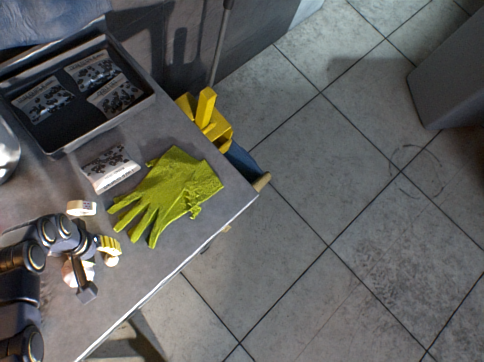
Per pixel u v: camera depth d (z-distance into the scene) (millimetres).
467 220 2049
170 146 939
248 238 1802
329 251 1855
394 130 2156
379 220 1957
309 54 2225
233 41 1784
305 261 1816
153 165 910
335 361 1697
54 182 862
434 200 2053
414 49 2377
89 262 762
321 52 2245
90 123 917
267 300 1726
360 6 2414
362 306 1797
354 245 1888
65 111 916
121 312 800
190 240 873
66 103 912
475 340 1844
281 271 1780
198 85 1886
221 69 1942
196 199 899
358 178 2016
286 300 1741
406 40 2389
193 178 918
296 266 1801
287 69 2163
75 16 713
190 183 906
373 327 1775
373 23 2388
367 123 2140
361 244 1897
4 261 484
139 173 902
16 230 531
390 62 2312
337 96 2164
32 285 477
